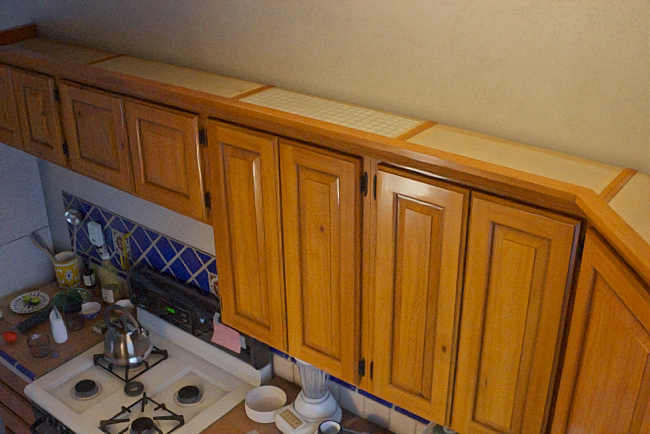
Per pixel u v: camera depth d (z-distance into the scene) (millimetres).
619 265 1421
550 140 1908
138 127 2423
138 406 2855
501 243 1723
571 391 1674
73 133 2678
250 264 2312
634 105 1736
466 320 1864
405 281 1944
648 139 1745
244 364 2957
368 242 2001
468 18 1924
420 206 1834
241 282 2373
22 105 2843
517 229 1679
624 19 1676
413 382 2061
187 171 2338
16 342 3178
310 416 2646
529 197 1638
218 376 2995
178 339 3191
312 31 2257
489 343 1852
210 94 2164
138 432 2646
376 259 1977
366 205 1958
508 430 1918
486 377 1897
